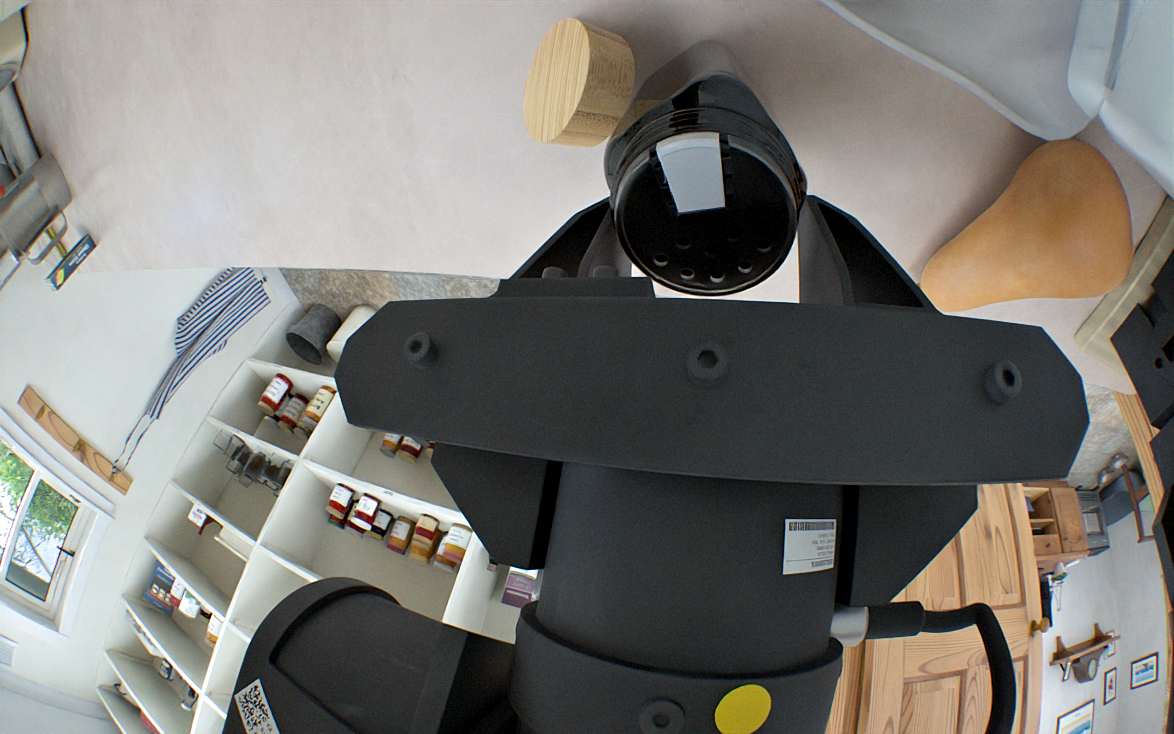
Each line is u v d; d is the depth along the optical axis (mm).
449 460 85
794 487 55
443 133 176
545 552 80
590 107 116
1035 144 94
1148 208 67
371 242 241
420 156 187
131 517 945
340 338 1635
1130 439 1046
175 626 970
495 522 77
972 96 97
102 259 366
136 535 956
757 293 208
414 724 50
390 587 1245
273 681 53
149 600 865
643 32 125
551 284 60
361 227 233
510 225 212
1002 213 106
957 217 138
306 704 51
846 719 616
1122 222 55
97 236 318
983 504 906
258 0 115
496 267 237
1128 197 74
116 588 791
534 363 51
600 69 108
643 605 51
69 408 685
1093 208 63
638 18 121
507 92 155
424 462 1568
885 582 55
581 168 179
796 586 50
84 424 753
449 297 1614
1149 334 85
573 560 61
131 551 915
